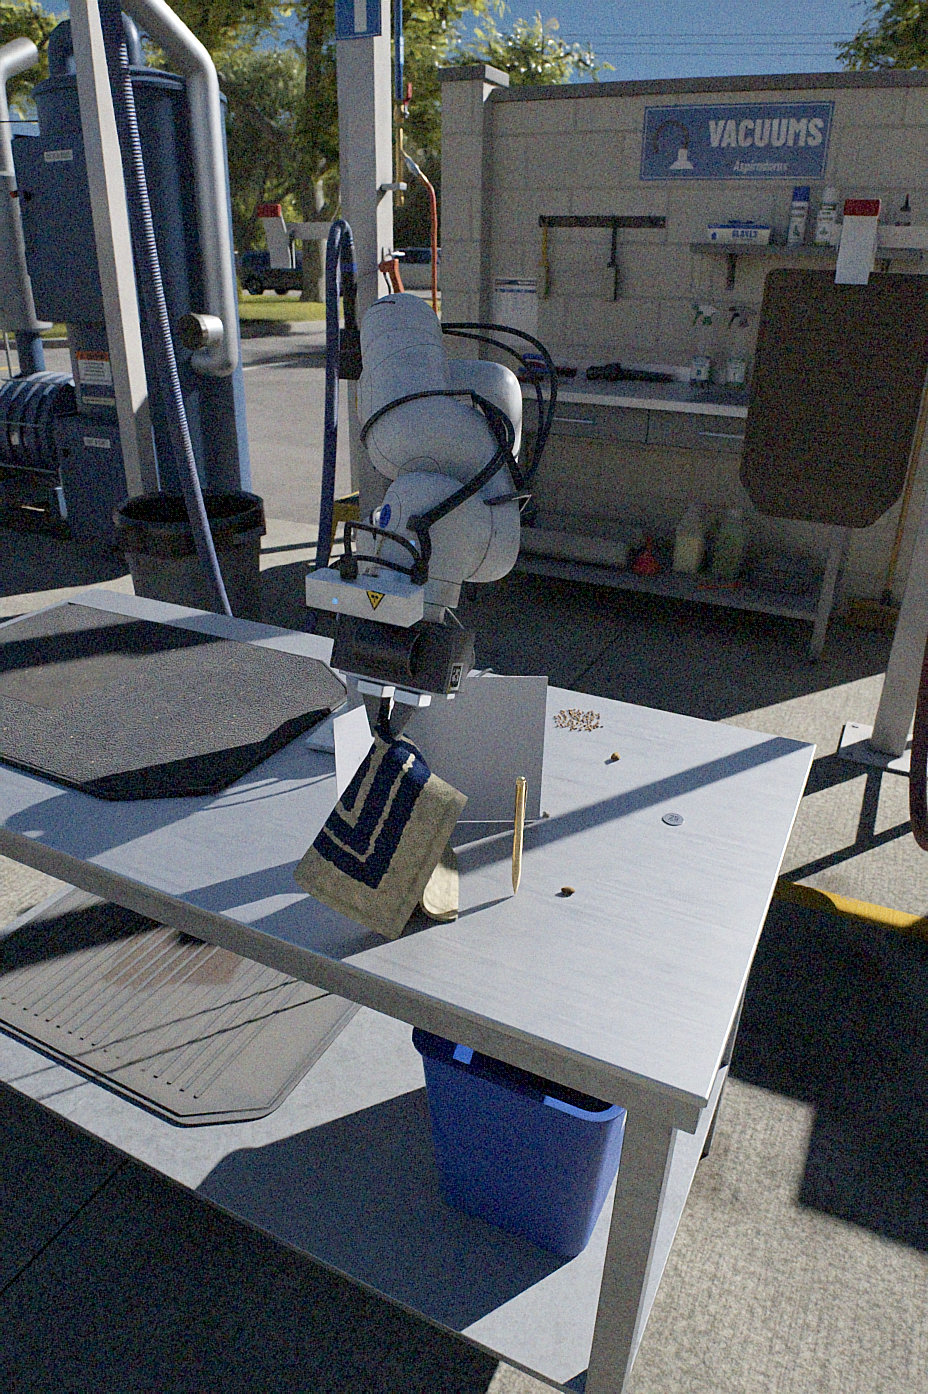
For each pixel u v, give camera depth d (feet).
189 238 12.239
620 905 2.887
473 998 2.511
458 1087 3.370
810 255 10.210
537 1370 3.203
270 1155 4.007
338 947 2.689
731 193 10.945
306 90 64.983
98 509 13.455
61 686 4.209
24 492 15.781
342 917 2.813
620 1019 2.446
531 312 12.633
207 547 7.345
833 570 10.321
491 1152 3.467
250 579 9.931
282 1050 4.538
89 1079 4.356
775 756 3.778
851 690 10.231
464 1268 3.554
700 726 4.014
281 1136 4.099
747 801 3.457
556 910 2.861
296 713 4.002
